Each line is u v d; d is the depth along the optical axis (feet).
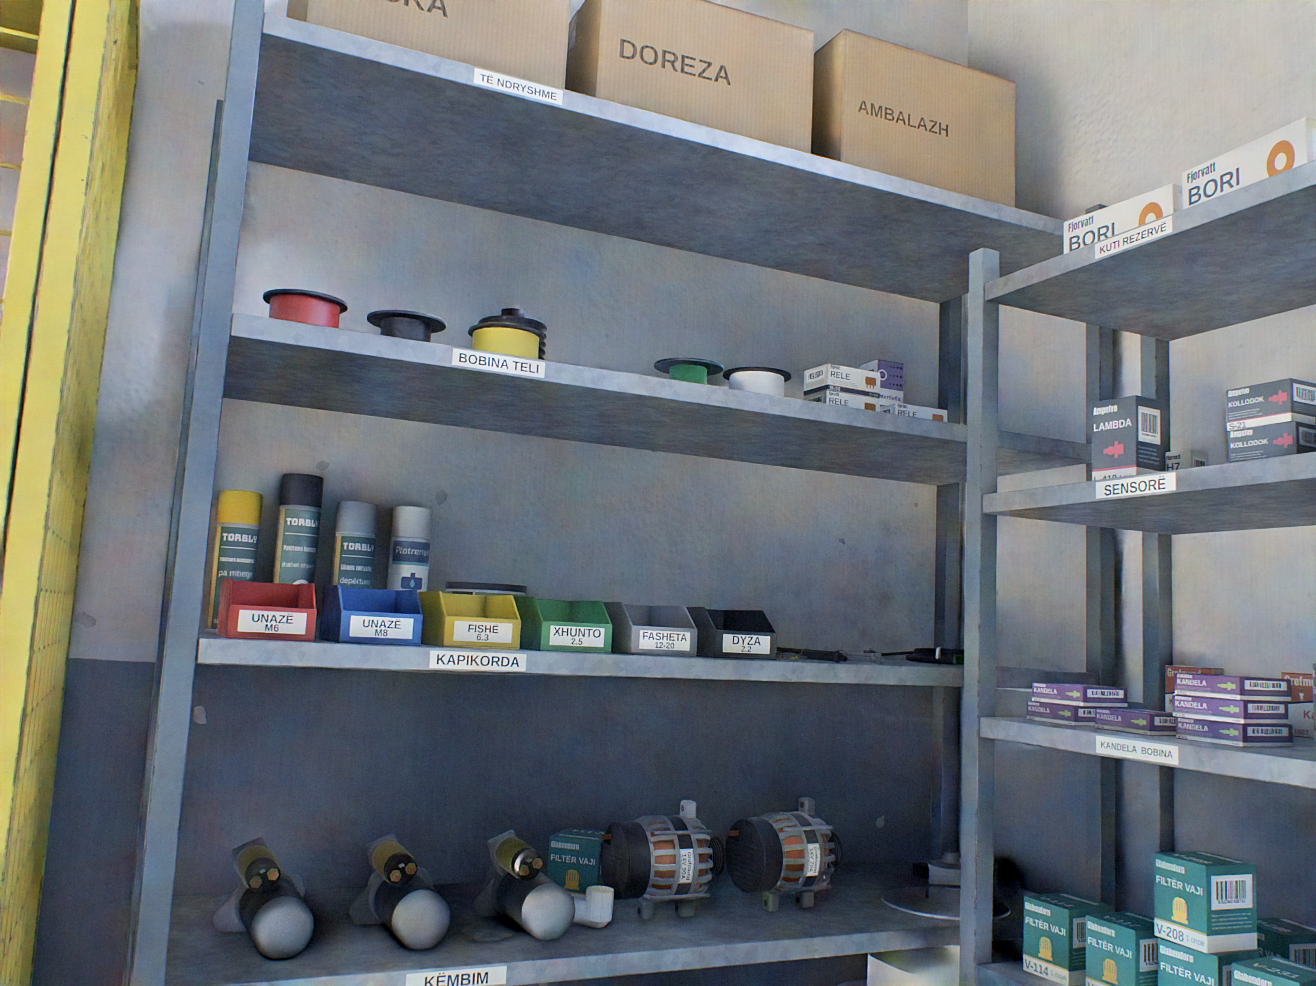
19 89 5.596
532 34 5.458
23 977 5.135
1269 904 5.505
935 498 7.803
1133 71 6.853
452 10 5.287
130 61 5.655
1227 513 5.180
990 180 6.624
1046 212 7.424
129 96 5.710
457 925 5.262
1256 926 4.571
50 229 3.456
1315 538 5.485
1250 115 6.062
